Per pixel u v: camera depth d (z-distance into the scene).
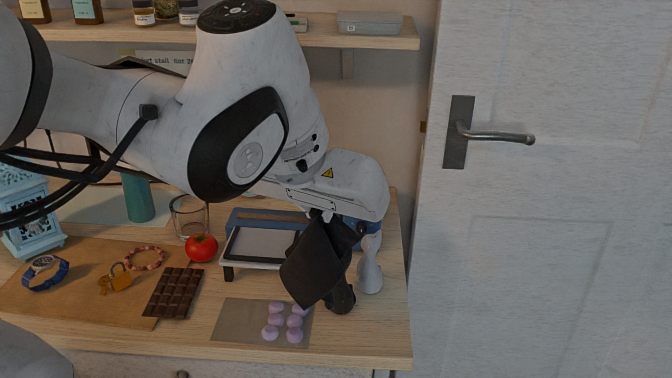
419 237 1.090
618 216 1.039
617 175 0.992
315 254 0.682
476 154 0.986
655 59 0.880
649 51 0.871
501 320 1.200
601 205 1.028
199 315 0.820
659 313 1.168
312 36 0.855
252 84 0.433
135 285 0.870
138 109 0.439
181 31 0.862
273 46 0.433
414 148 1.152
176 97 0.426
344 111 1.116
